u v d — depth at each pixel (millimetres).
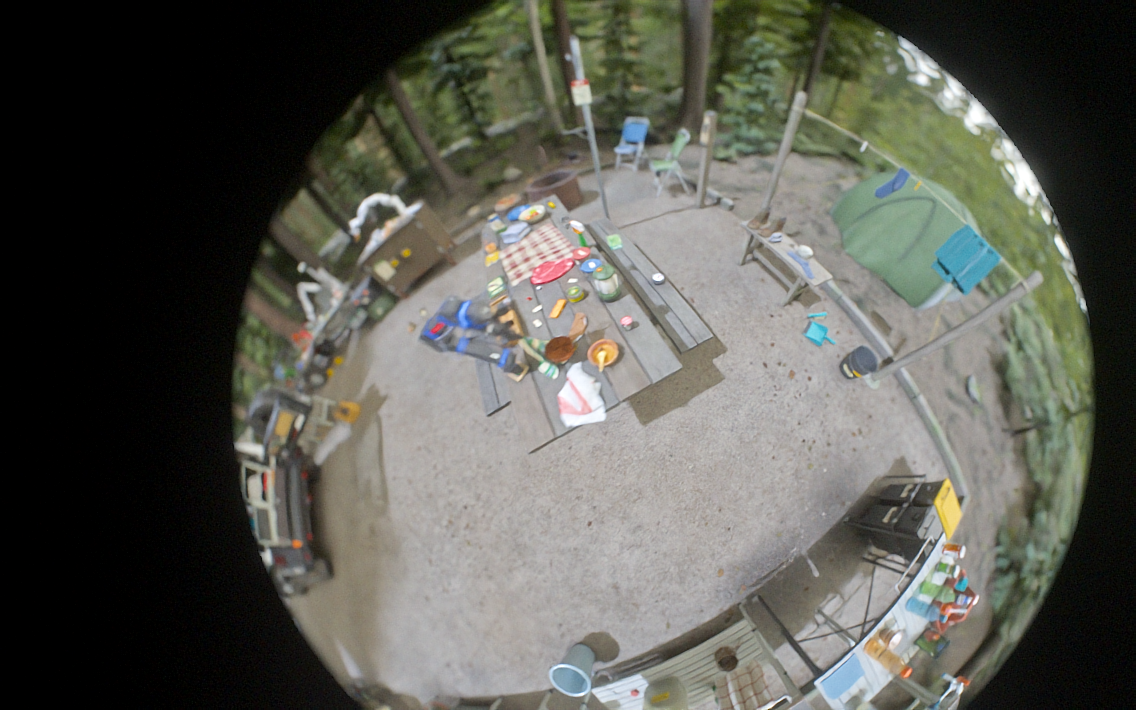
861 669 408
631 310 1003
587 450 1526
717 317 1887
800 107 807
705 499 1418
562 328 976
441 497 1367
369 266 1417
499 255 1205
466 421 1587
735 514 1381
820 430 1559
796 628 1073
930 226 1418
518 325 954
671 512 1392
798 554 1268
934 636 345
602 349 911
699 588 1219
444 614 1020
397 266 1701
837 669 431
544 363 912
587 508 1396
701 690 824
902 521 933
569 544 1311
